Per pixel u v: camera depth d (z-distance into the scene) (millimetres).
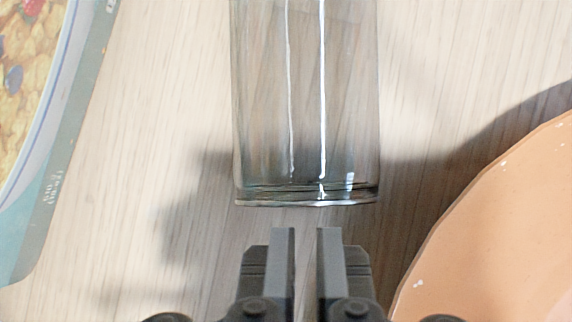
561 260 292
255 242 312
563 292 296
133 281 316
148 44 314
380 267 309
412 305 253
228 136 312
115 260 316
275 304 147
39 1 238
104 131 316
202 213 314
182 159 314
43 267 319
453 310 273
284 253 169
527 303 295
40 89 261
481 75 304
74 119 304
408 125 307
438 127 306
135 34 314
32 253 307
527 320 296
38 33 245
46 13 246
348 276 167
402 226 308
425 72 306
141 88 314
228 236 313
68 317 318
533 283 292
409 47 306
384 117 308
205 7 312
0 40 222
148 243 315
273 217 311
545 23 302
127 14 314
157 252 315
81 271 318
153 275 315
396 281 309
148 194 315
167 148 314
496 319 288
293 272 166
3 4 216
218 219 313
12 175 262
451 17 305
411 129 307
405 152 307
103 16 298
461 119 305
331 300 151
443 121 306
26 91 251
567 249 290
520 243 278
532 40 303
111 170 316
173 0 313
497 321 289
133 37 314
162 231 315
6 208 267
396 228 308
